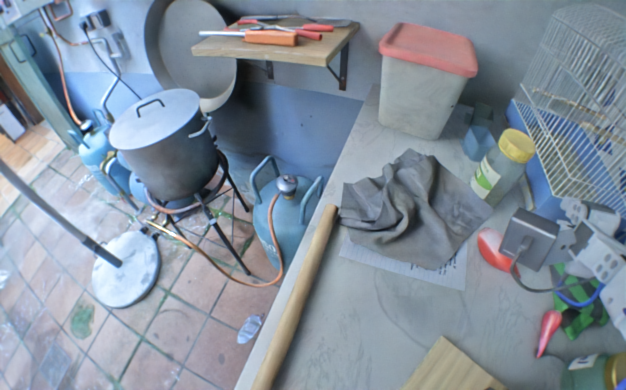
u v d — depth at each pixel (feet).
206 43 1.483
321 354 0.833
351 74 2.116
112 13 2.245
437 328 0.878
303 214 2.509
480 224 1.171
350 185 1.330
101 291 3.261
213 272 3.803
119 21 2.323
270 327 0.893
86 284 3.461
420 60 1.166
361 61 1.989
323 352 0.837
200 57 2.312
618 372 0.451
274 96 2.586
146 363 2.816
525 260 0.588
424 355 0.816
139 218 4.404
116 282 3.347
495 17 1.335
